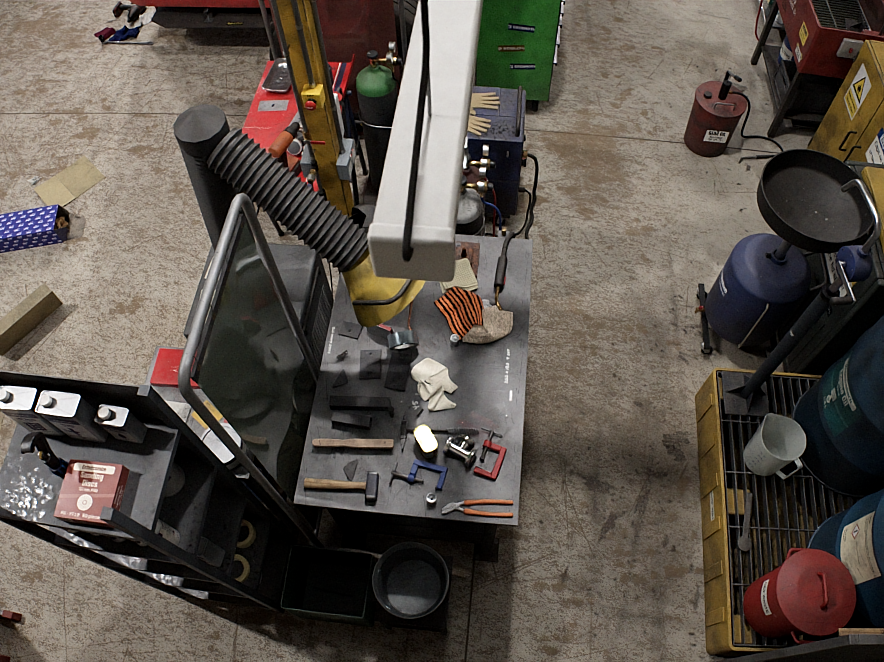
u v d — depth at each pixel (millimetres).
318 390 2579
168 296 3808
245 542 2629
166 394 2575
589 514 3195
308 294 2860
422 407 2542
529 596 3018
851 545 2404
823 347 3094
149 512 1714
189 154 1971
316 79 2334
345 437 2488
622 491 3245
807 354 3251
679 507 3201
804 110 4229
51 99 4653
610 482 3268
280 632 2948
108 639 2919
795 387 3302
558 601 3005
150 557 1967
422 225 702
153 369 2628
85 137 4445
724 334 3439
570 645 2911
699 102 3990
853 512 2525
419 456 2451
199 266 3904
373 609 2907
